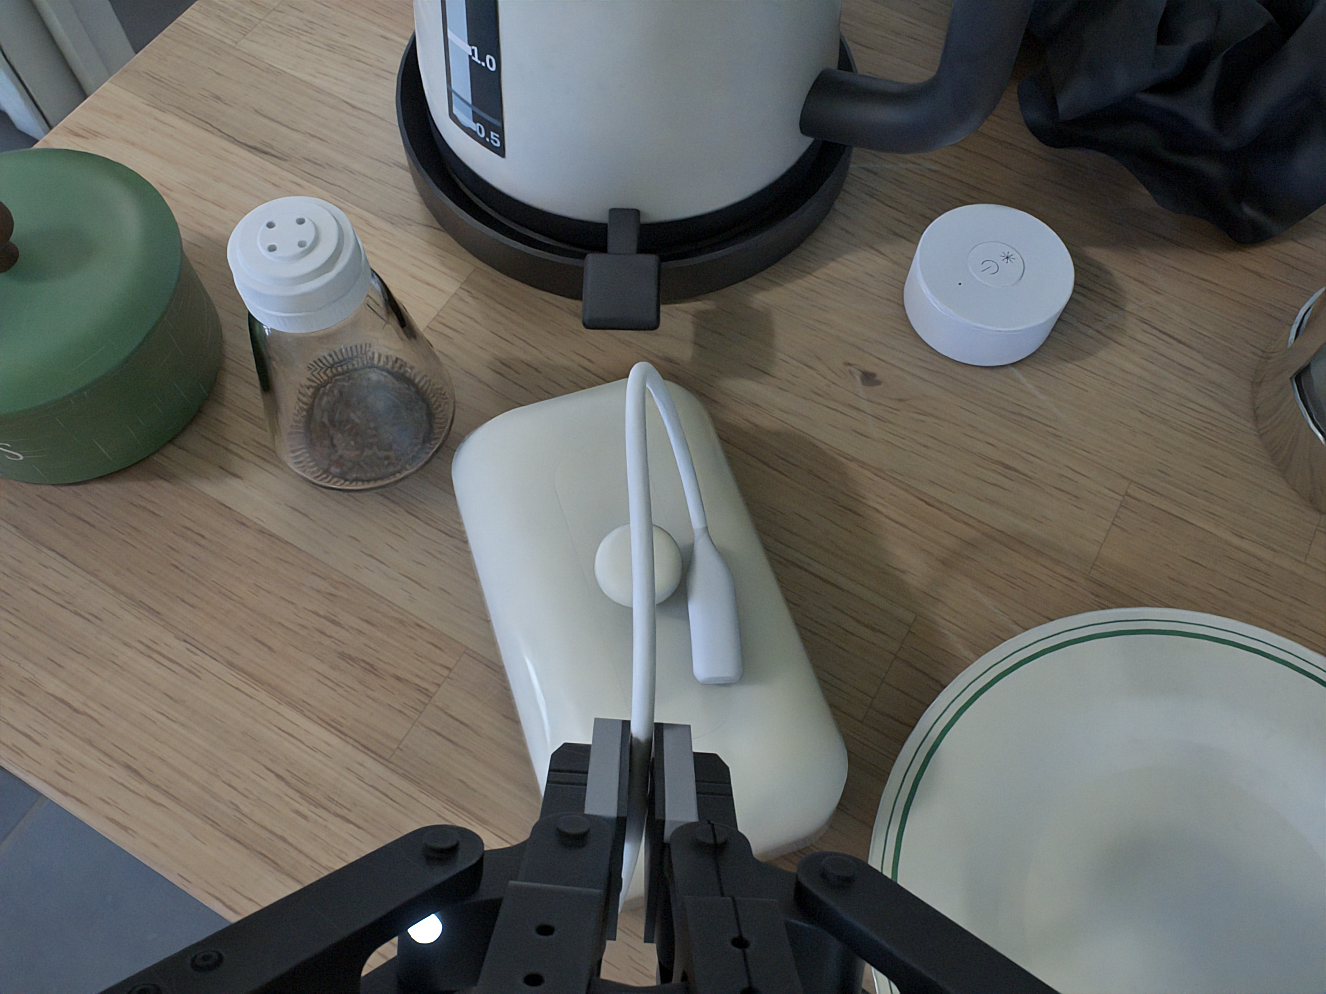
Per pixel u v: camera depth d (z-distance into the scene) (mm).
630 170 375
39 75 1537
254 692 352
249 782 339
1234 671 346
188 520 377
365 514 380
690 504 301
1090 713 341
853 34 487
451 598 367
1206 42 418
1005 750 334
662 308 420
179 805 336
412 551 374
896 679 359
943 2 497
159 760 342
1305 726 340
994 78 343
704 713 296
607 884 160
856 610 369
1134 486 392
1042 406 406
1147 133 450
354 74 469
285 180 443
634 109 354
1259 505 390
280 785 339
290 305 298
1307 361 373
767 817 293
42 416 344
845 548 379
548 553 315
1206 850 331
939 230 407
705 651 293
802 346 414
